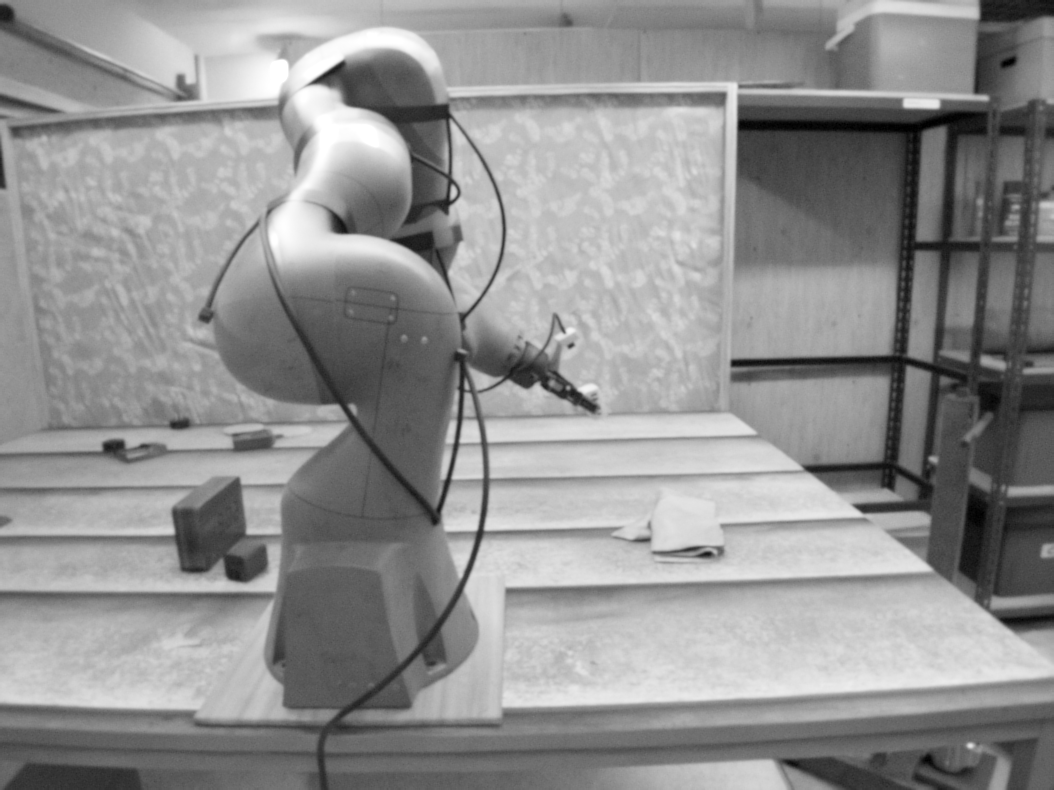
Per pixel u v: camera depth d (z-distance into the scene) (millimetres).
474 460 1513
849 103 1984
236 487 1102
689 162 1775
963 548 2589
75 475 1466
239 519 1110
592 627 831
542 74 2408
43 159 1758
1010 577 2382
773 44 2393
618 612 864
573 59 2398
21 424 2736
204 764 667
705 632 811
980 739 667
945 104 1990
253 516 1214
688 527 1059
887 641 773
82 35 3221
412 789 1497
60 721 659
